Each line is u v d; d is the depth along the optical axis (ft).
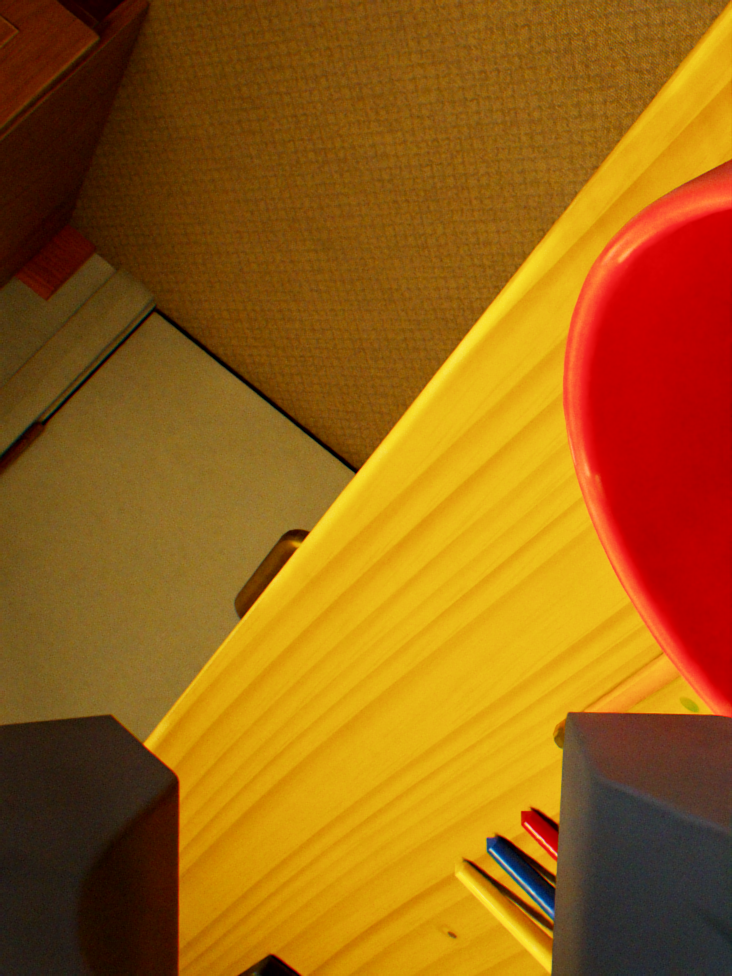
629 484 0.964
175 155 7.520
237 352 8.318
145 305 8.309
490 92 6.362
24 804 0.399
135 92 7.361
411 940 2.560
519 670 1.886
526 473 1.636
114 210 8.018
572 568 1.706
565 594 1.743
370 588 1.923
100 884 0.360
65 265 8.216
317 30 6.580
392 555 1.853
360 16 6.421
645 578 0.979
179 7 6.867
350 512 1.835
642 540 0.976
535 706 1.922
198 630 8.001
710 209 0.802
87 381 8.153
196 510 8.154
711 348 0.966
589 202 1.355
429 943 2.534
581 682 1.841
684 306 0.930
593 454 0.945
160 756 2.550
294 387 8.284
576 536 1.666
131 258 8.216
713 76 1.213
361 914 2.586
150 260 8.150
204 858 2.748
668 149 1.278
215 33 6.868
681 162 1.281
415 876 2.396
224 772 2.474
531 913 2.294
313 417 8.379
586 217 1.367
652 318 0.917
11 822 0.385
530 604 1.786
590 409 0.929
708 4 5.629
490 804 2.137
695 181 0.809
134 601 7.941
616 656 1.774
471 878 2.266
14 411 7.946
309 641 2.078
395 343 7.665
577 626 1.772
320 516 8.348
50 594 7.824
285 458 8.370
